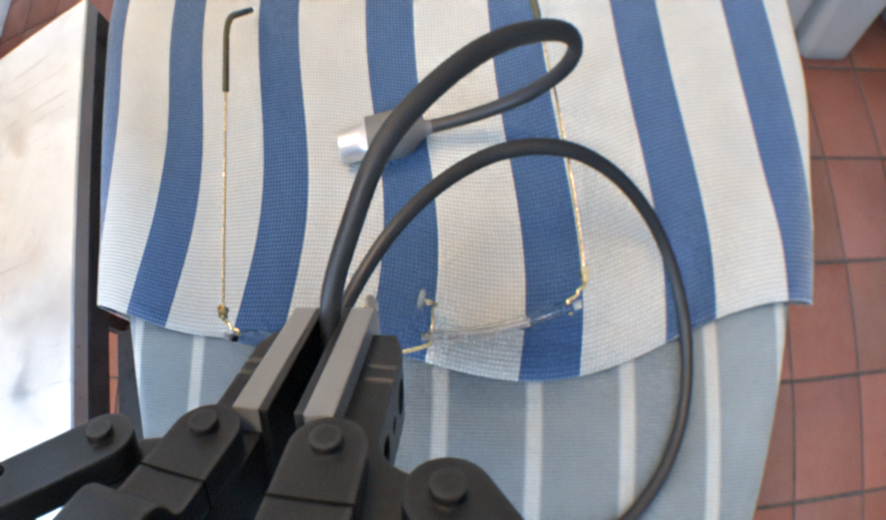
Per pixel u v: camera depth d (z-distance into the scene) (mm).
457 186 180
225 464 75
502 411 156
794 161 108
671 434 122
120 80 280
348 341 95
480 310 166
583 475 137
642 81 150
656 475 121
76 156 338
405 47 204
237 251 220
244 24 251
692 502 115
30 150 366
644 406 131
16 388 314
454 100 188
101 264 261
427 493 57
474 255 172
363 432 70
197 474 72
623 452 132
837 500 458
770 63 117
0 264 352
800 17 542
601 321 144
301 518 60
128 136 264
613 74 156
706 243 128
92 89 368
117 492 65
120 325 1065
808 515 493
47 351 308
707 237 128
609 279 145
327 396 82
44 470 80
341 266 100
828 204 564
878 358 448
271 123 228
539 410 149
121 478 82
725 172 127
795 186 108
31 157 363
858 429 455
